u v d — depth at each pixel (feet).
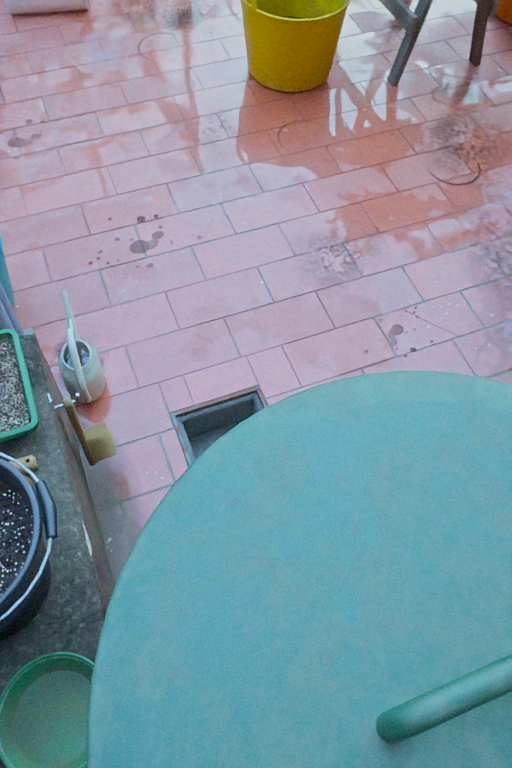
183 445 5.414
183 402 5.631
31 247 6.525
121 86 7.958
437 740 1.035
